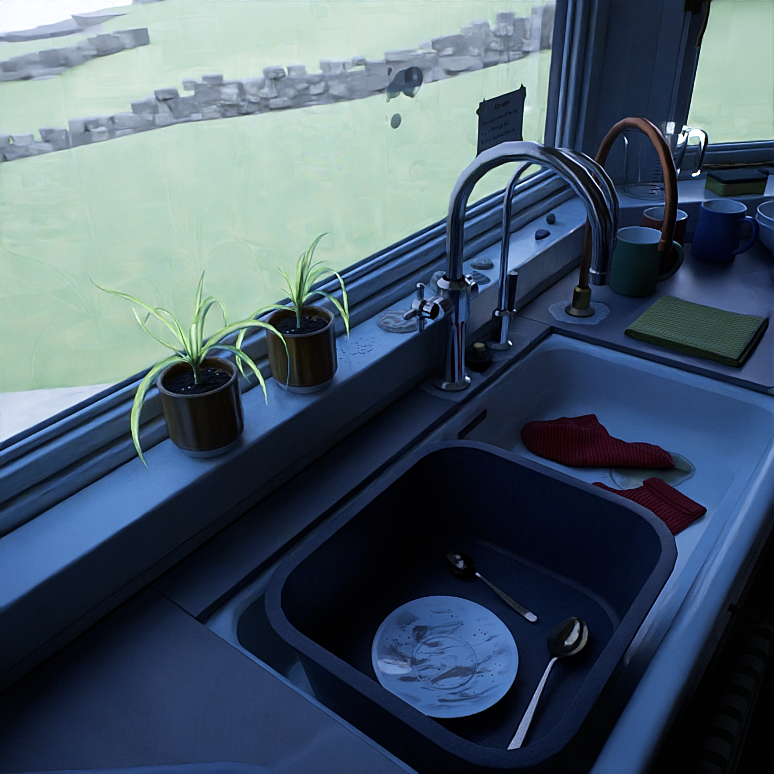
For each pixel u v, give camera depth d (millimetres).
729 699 792
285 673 761
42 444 709
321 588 758
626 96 1409
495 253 1204
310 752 569
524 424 1120
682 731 840
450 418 972
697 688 819
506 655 751
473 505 903
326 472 862
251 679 626
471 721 708
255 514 803
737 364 1033
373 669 761
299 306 826
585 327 1151
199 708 604
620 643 630
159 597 706
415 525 878
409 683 734
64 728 592
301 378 836
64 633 655
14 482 679
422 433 928
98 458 734
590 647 776
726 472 1017
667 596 834
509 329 1152
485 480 882
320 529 800
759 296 1226
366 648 783
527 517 862
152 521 696
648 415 1101
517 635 792
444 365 993
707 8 1325
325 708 617
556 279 1297
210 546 763
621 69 1382
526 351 1113
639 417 1109
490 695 712
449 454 879
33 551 648
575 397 1165
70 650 657
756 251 1391
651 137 919
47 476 706
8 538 663
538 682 742
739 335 1089
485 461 873
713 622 682
